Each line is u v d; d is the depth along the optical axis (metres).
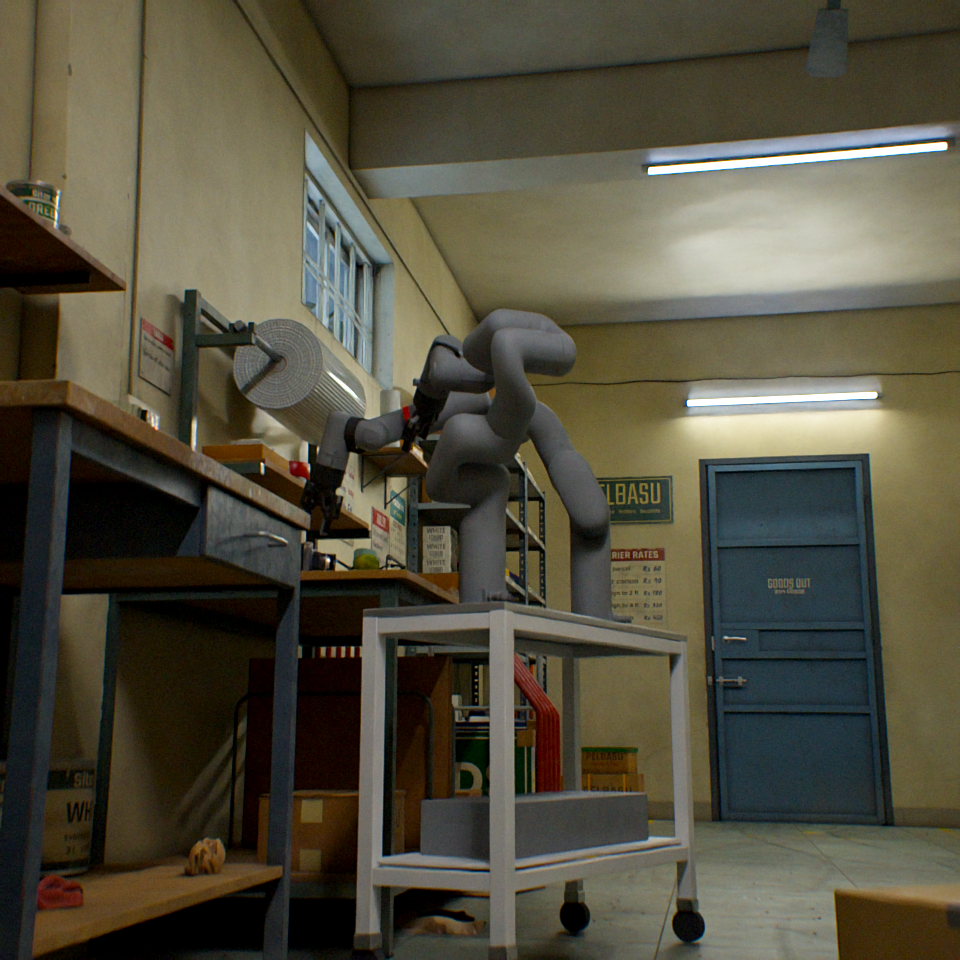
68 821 2.354
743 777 7.978
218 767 3.845
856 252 7.402
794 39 5.199
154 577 2.431
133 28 3.249
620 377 8.531
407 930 3.233
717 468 8.317
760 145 5.273
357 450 3.267
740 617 8.154
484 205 6.736
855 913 1.294
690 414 8.409
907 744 7.832
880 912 1.271
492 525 2.697
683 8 4.975
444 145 5.441
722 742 8.004
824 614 8.075
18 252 2.560
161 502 2.108
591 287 7.937
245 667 4.083
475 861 2.476
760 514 8.250
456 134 5.441
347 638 4.557
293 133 4.758
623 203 6.714
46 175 2.877
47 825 2.333
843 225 7.020
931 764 7.791
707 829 7.141
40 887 1.868
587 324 8.635
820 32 4.424
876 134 5.196
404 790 3.286
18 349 2.806
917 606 7.965
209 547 2.100
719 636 8.122
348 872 2.938
